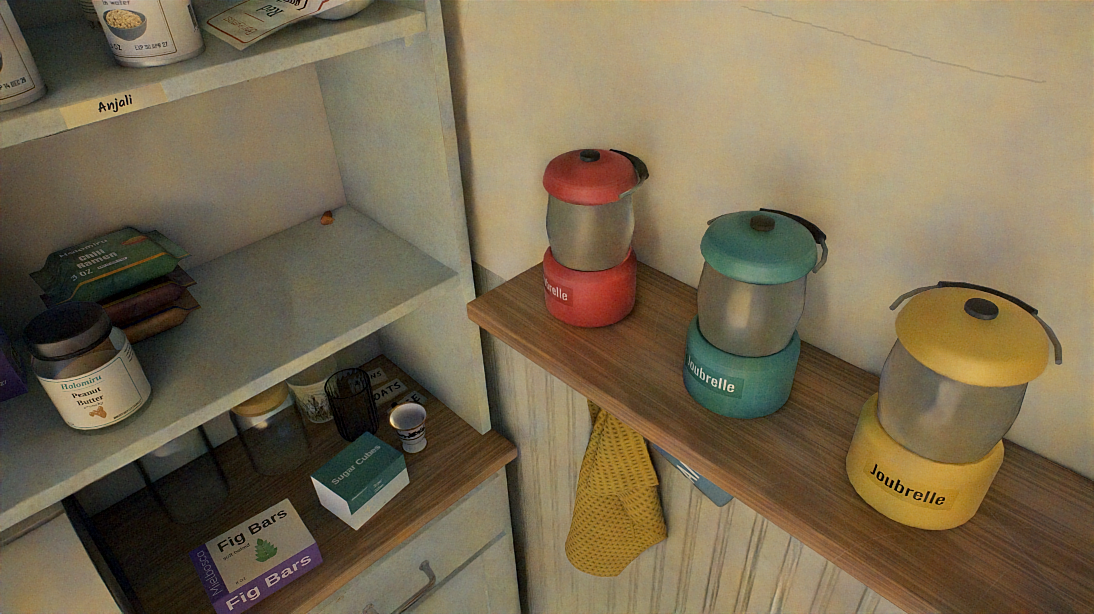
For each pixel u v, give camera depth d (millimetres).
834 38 475
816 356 587
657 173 645
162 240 845
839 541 446
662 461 844
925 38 434
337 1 667
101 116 549
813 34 484
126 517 980
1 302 797
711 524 828
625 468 820
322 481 940
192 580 897
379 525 955
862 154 496
